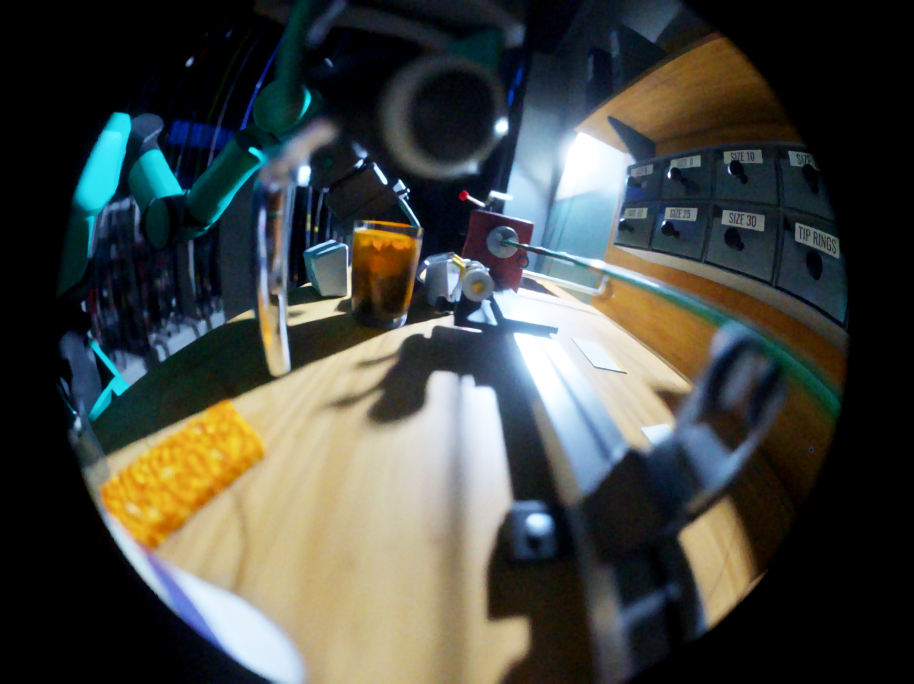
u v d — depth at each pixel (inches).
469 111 2.41
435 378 7.68
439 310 10.75
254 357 6.28
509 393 7.60
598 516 2.16
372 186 10.85
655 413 7.31
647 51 6.29
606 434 4.30
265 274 4.64
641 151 14.18
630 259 19.35
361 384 6.61
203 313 54.12
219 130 160.50
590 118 15.14
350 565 2.26
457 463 4.76
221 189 7.39
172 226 6.29
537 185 43.38
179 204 6.41
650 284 3.39
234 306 34.71
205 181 6.51
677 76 4.26
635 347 14.92
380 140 2.59
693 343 11.16
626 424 6.62
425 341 9.98
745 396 6.07
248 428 3.48
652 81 6.29
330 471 3.84
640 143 13.86
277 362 5.62
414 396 6.65
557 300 24.41
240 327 7.58
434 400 6.66
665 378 10.65
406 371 7.72
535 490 4.25
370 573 2.23
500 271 20.94
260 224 4.12
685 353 11.79
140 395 2.60
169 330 38.78
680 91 5.36
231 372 5.28
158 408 2.81
